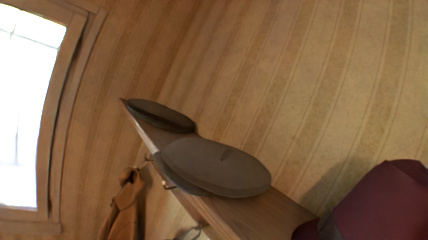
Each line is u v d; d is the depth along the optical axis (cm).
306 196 33.9
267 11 52.6
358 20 31.3
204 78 68.0
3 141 46.7
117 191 94.8
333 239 14.7
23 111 50.8
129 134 88.5
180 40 87.3
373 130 27.0
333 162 31.7
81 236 85.7
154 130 44.2
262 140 45.2
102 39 63.3
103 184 87.2
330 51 36.1
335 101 33.9
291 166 38.2
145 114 45.7
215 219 20.2
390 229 9.7
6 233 50.3
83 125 70.8
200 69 71.2
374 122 27.1
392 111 24.6
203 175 25.1
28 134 54.6
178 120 51.0
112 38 65.9
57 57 52.6
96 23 58.4
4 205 49.3
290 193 36.7
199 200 22.8
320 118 35.7
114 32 65.4
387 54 26.1
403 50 23.4
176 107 77.4
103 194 88.9
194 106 68.4
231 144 52.0
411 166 12.4
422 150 19.1
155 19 74.5
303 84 40.1
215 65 65.1
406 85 22.9
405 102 22.8
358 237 11.9
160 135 42.5
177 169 25.0
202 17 81.0
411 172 11.6
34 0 38.0
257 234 19.2
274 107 44.7
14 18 36.6
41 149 58.4
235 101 54.6
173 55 88.3
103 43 64.3
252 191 26.2
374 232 10.8
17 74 45.0
